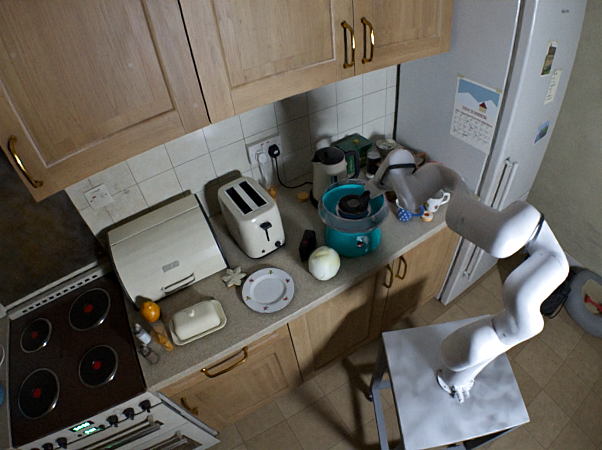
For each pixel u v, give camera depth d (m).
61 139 0.667
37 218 1.014
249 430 1.567
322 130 1.478
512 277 0.556
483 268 1.930
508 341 0.626
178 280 1.132
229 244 1.299
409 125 1.568
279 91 0.900
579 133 1.600
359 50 0.946
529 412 1.396
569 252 1.962
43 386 0.899
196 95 0.787
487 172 1.260
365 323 1.520
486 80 1.074
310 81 0.930
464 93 1.192
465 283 1.878
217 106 0.834
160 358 0.971
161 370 0.941
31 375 0.928
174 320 1.003
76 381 0.923
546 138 1.354
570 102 1.573
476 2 0.946
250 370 1.216
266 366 1.259
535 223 0.564
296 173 1.549
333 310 1.258
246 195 1.199
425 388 0.960
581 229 1.816
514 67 0.948
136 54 0.656
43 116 0.616
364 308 1.402
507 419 0.833
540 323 0.524
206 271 1.171
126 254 1.082
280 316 1.047
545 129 1.286
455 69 1.176
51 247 1.102
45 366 0.963
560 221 1.957
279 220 1.179
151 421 0.969
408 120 1.558
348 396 1.650
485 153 1.229
